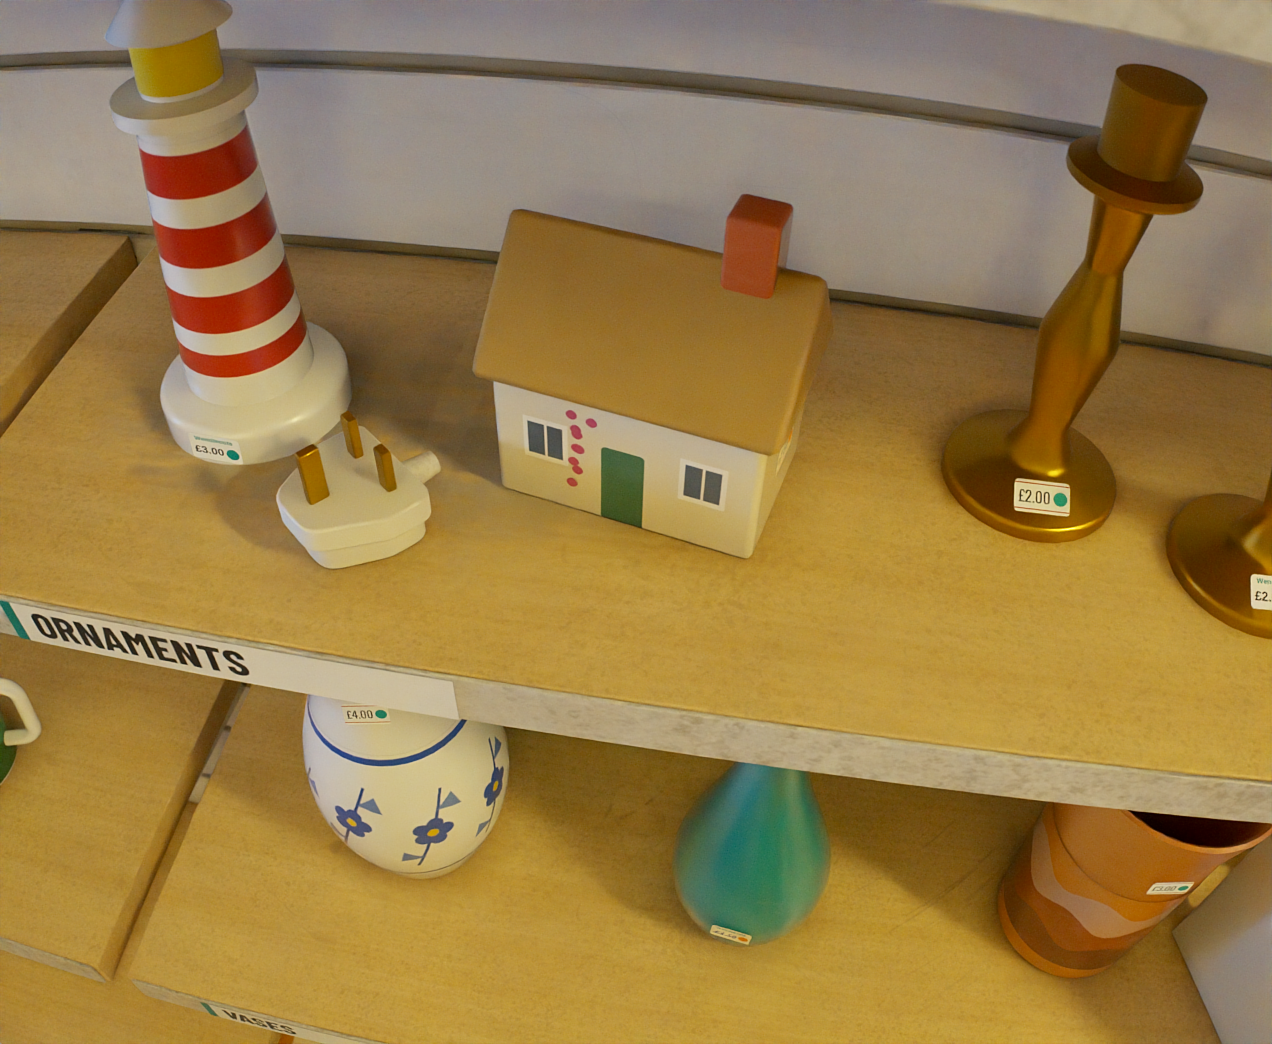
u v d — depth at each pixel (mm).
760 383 344
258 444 417
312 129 486
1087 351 363
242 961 598
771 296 341
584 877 645
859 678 359
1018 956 609
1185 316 479
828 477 425
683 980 601
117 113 333
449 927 620
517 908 630
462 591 382
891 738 344
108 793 670
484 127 473
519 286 364
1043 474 406
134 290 507
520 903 632
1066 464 408
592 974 603
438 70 461
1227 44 154
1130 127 306
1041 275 479
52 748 691
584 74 460
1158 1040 569
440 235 519
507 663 361
